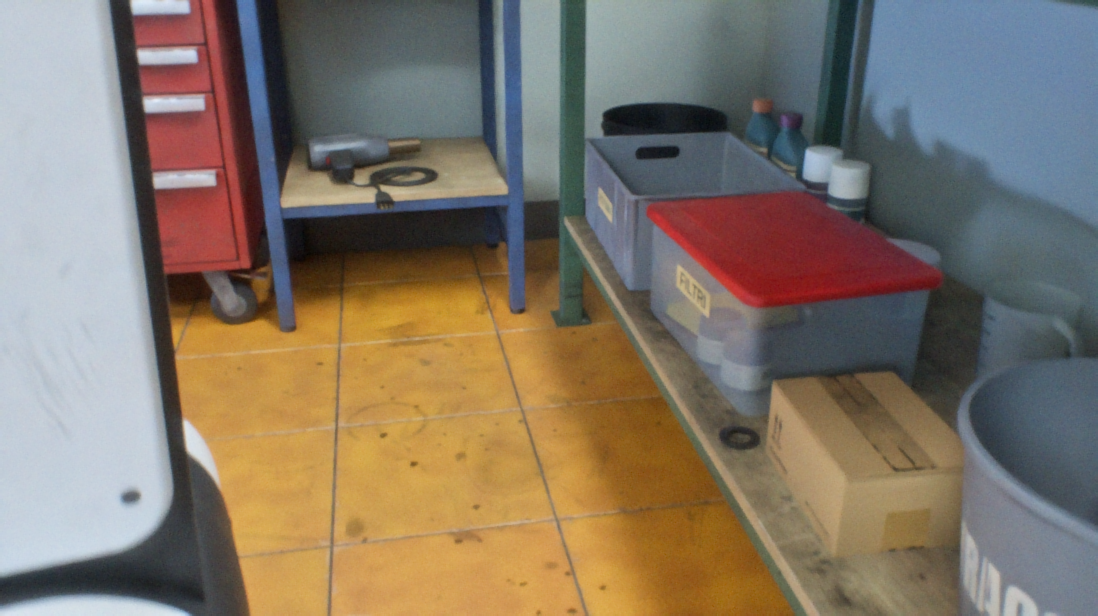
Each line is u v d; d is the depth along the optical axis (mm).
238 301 2031
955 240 1703
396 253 2467
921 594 905
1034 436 819
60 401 265
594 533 1389
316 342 1981
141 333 267
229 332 2027
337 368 1873
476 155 2222
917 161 1804
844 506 930
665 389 1342
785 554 961
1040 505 617
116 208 251
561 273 2035
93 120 241
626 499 1467
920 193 1802
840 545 950
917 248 1507
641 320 1485
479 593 1271
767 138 1847
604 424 1673
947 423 1195
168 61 1748
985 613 713
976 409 762
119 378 269
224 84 1812
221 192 1889
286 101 2248
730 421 1201
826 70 1961
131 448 278
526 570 1314
